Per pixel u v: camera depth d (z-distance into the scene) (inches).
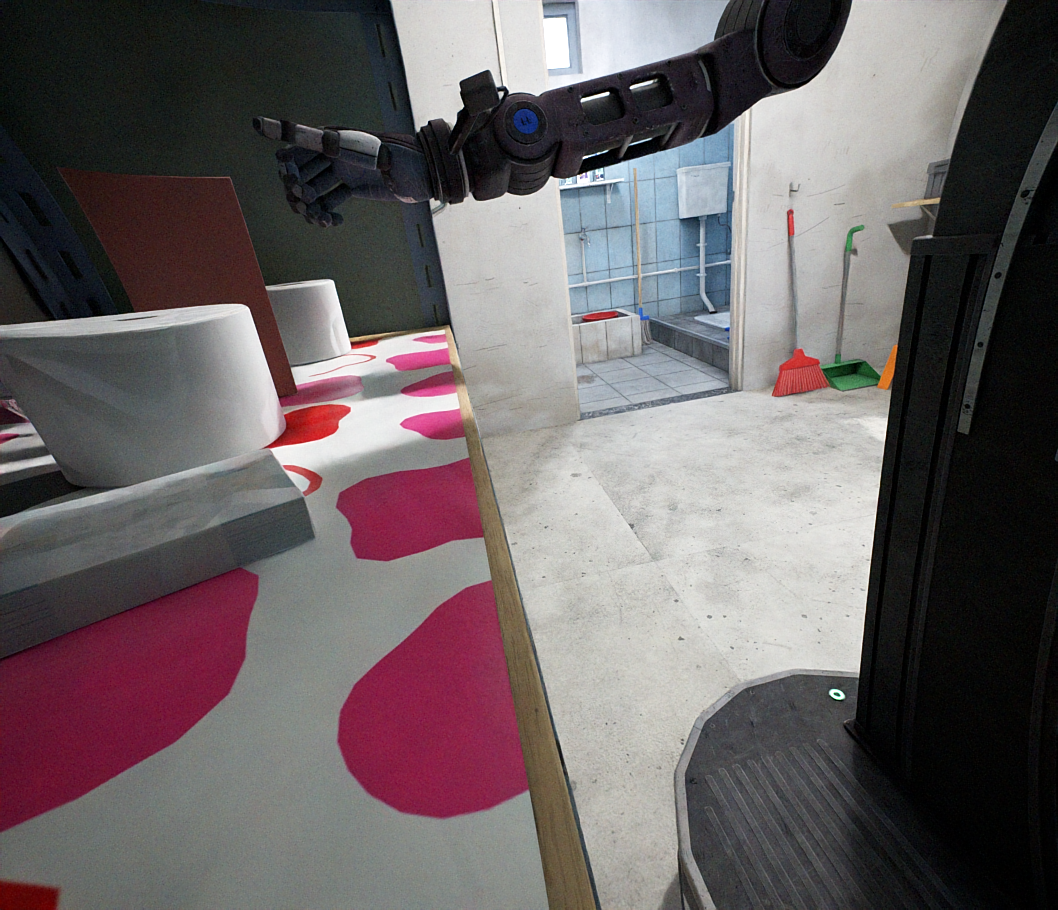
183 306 15.74
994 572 21.98
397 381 18.26
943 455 22.90
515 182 19.62
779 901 25.55
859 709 31.46
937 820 28.03
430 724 5.24
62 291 25.64
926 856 27.12
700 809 29.00
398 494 10.04
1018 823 24.68
